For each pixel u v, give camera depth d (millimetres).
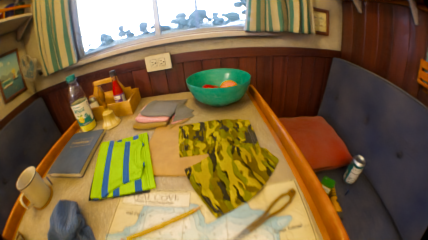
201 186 327
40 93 707
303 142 606
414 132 254
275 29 579
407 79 314
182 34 671
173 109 590
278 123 444
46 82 687
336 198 439
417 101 246
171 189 327
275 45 714
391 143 370
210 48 712
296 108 898
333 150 560
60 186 311
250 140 434
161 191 322
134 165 371
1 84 370
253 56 739
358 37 553
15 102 506
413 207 186
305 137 626
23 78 557
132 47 642
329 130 645
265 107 533
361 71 527
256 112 568
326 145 575
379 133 439
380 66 459
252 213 264
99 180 328
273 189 303
